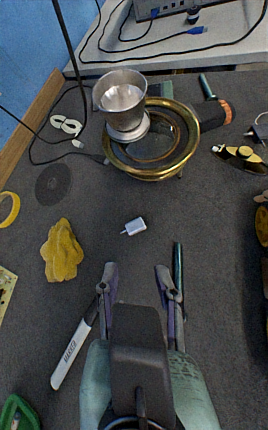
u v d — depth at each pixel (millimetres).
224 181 285
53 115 572
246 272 224
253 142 296
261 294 210
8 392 258
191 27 488
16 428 228
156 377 60
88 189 379
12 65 500
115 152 283
